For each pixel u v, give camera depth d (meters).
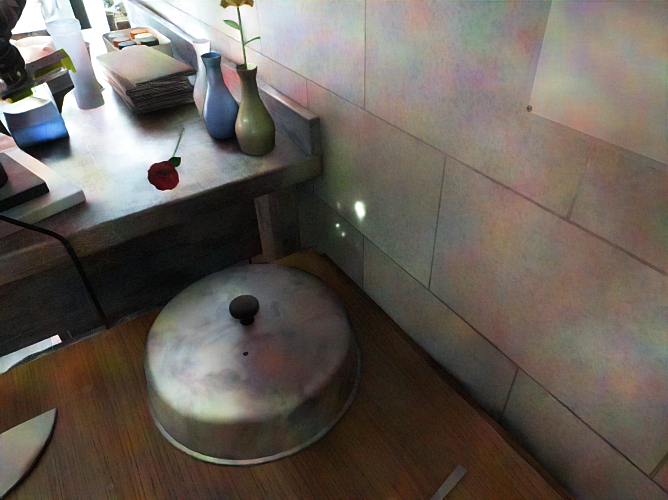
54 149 0.777
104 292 0.733
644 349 0.391
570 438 0.504
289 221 0.807
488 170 0.466
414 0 0.469
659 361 0.383
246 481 0.483
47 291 0.683
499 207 0.472
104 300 0.741
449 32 0.446
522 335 0.510
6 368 1.559
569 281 0.431
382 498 0.466
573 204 0.399
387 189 0.632
